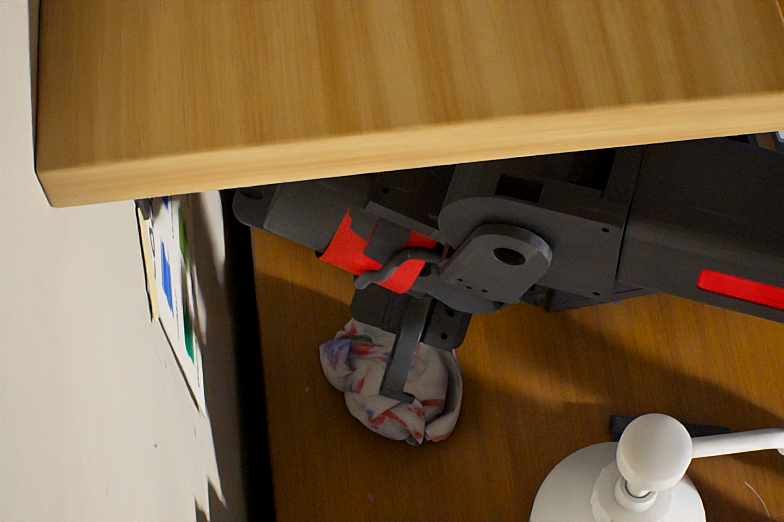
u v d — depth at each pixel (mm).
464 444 925
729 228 493
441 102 383
